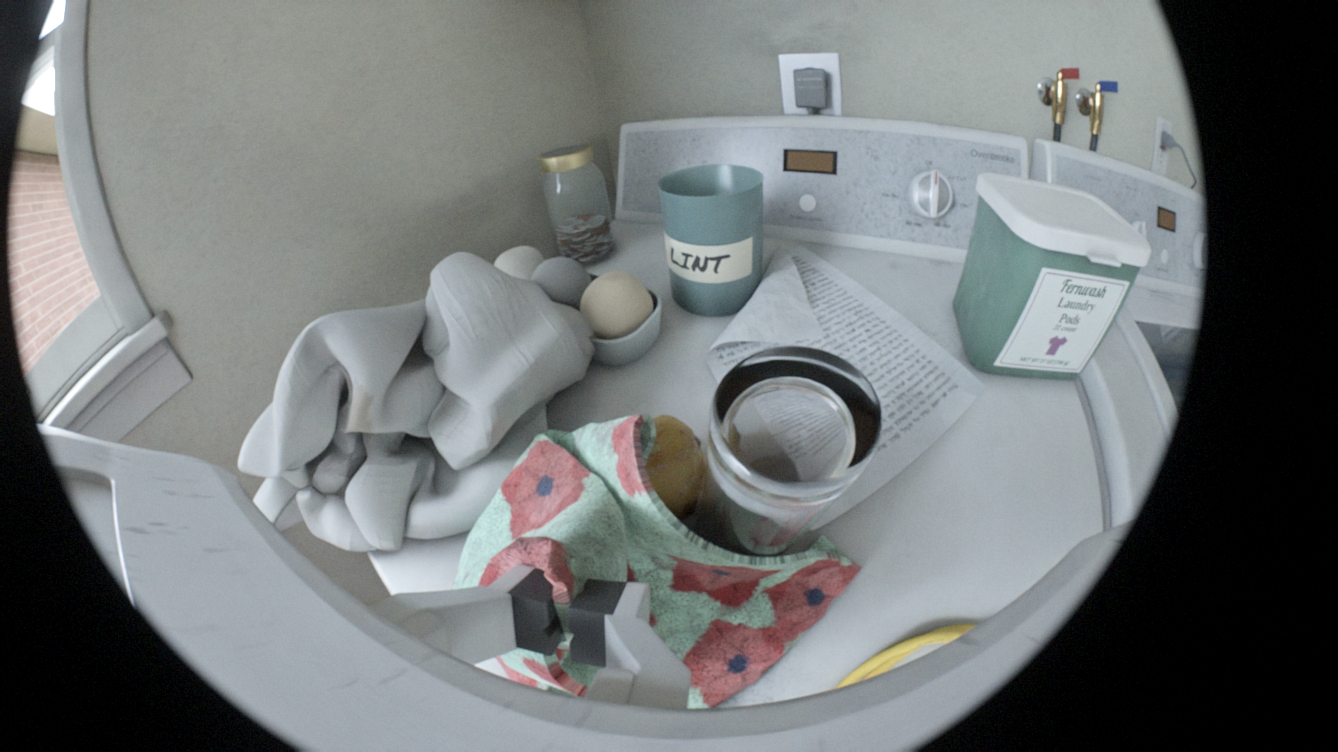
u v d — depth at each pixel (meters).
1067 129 0.172
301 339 0.158
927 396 0.163
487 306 0.224
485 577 0.056
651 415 0.235
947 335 0.200
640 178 0.576
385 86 0.399
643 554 0.124
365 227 0.411
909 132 0.308
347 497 0.133
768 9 0.473
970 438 0.114
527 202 0.660
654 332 0.298
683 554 0.097
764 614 0.082
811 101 0.475
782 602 0.085
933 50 0.322
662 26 0.610
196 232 0.203
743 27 0.518
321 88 0.322
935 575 0.055
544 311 0.246
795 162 0.413
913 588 0.057
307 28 0.279
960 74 0.306
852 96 0.457
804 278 0.342
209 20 0.154
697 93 0.641
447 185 0.515
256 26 0.217
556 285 0.326
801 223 0.415
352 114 0.368
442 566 0.130
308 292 0.344
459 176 0.531
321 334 0.168
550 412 0.253
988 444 0.101
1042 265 0.095
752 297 0.310
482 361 0.201
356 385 0.160
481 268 0.250
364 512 0.129
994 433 0.104
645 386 0.263
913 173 0.311
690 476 0.130
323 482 0.143
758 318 0.278
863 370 0.210
